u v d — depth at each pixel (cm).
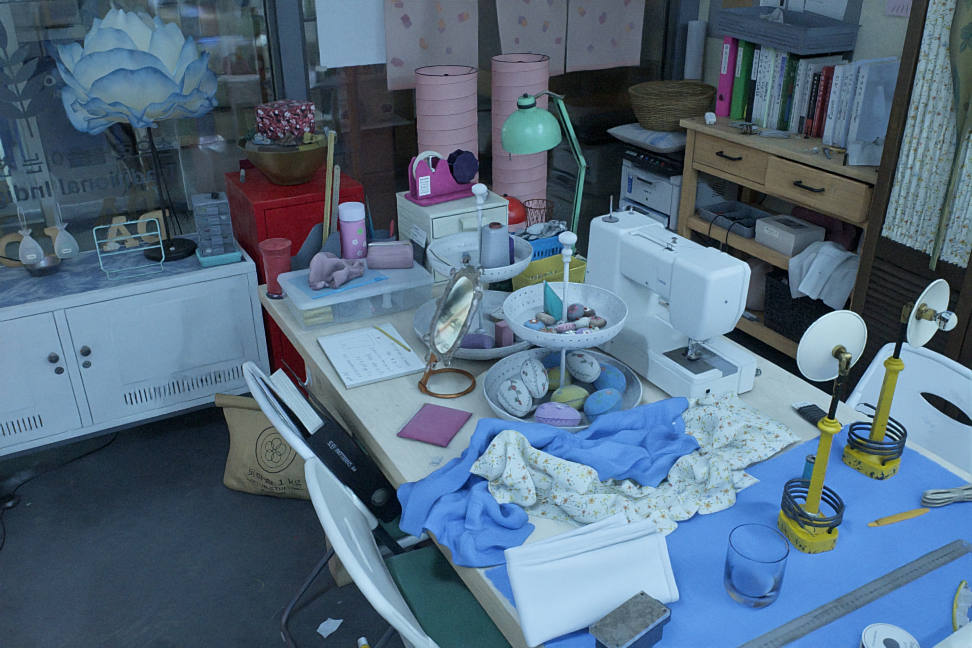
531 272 216.0
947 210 229.7
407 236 232.6
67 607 219.3
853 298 268.4
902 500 142.0
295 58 294.1
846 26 296.5
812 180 280.8
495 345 191.7
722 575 126.3
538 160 318.0
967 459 168.3
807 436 159.8
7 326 239.8
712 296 157.8
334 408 202.4
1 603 220.4
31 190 273.0
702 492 140.3
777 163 292.5
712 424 157.6
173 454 282.1
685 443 147.5
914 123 237.5
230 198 292.5
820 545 129.7
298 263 220.8
